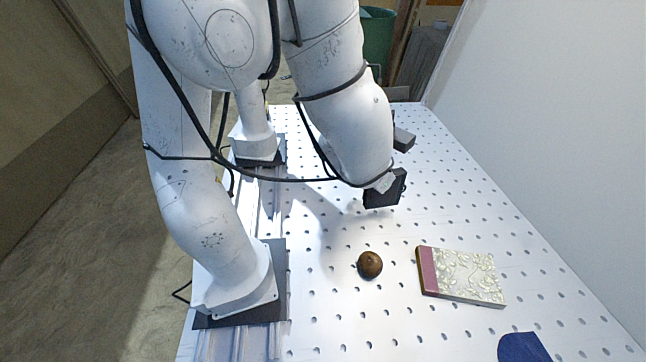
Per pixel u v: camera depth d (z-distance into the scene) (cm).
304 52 18.1
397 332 41.5
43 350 104.5
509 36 62.1
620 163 42.2
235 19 12.5
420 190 66.1
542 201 56.0
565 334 42.0
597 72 44.7
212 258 27.2
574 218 49.7
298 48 18.0
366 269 46.3
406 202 62.8
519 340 41.0
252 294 37.3
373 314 43.4
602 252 45.4
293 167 71.4
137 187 174.3
